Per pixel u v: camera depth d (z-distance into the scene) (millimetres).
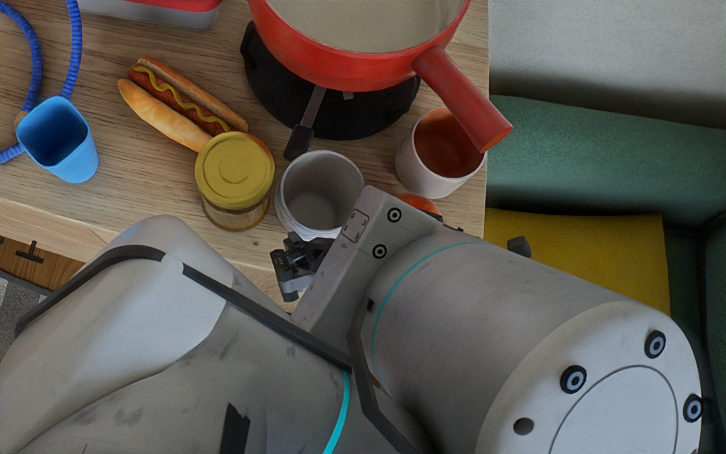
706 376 747
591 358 151
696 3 708
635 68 871
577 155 818
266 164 497
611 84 926
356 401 178
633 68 873
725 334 712
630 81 906
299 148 585
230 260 562
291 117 644
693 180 802
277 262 420
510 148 832
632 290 749
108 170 610
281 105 652
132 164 615
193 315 164
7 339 1145
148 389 140
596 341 154
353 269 286
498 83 999
